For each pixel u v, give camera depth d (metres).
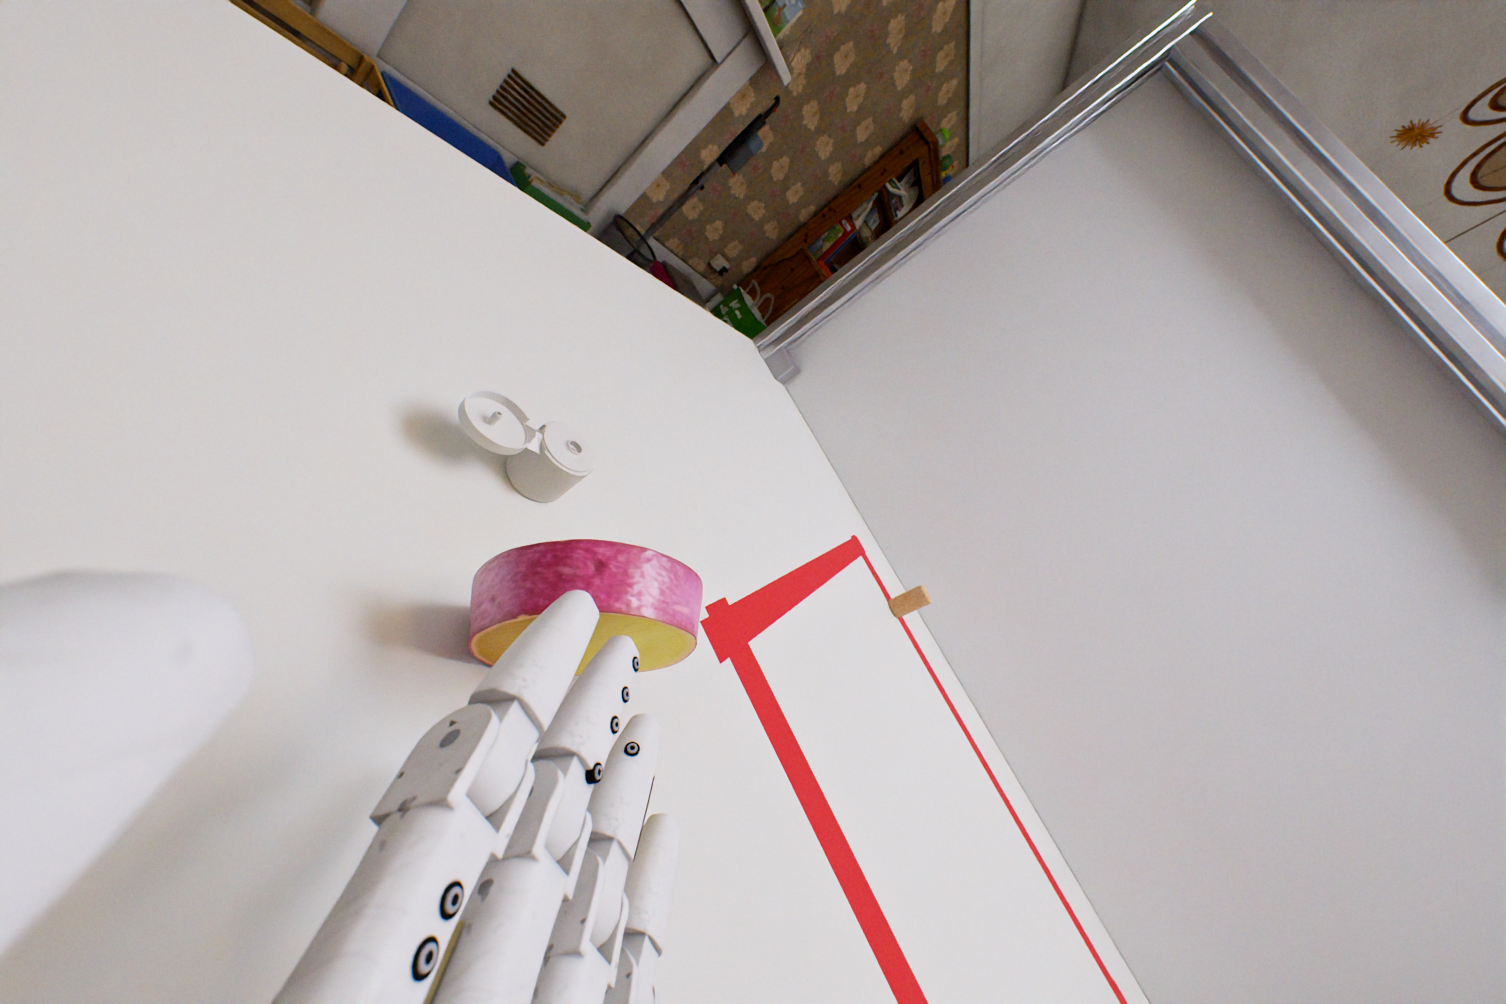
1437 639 0.477
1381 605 0.493
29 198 0.120
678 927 0.157
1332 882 0.513
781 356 0.727
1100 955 0.521
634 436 0.300
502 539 0.181
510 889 0.067
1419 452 0.480
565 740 0.088
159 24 0.178
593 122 1.832
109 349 0.117
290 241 0.174
